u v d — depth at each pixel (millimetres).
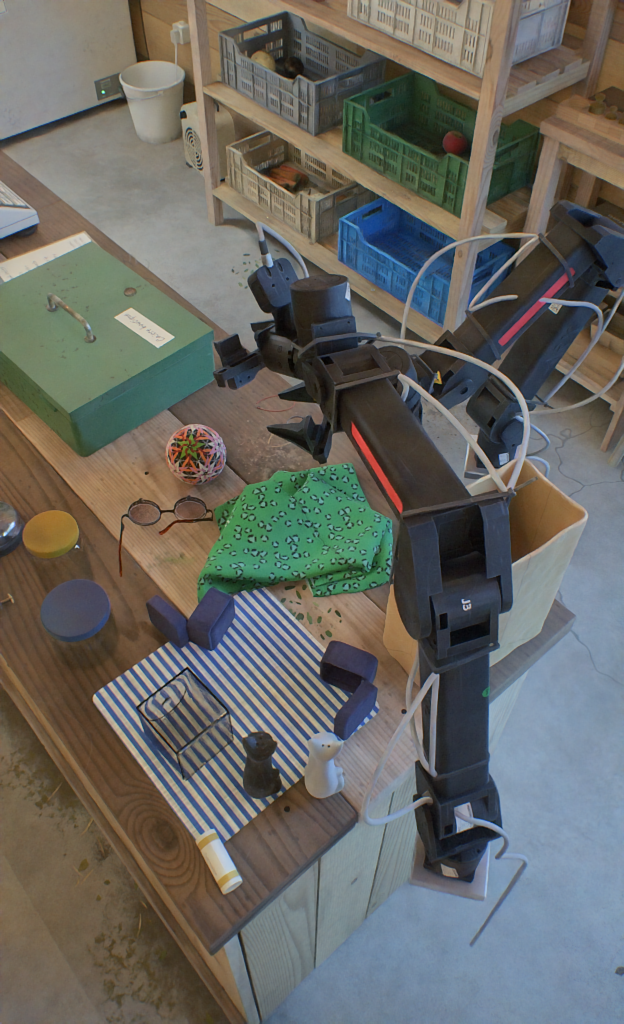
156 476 1288
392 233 2983
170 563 1183
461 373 1046
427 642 725
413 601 680
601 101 2029
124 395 1285
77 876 1766
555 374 2760
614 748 1939
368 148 2505
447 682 726
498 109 2026
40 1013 1607
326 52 2842
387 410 764
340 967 1654
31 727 1894
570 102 2098
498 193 2407
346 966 1655
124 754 1005
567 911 1717
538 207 2253
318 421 1362
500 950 1672
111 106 3984
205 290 3060
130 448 1326
